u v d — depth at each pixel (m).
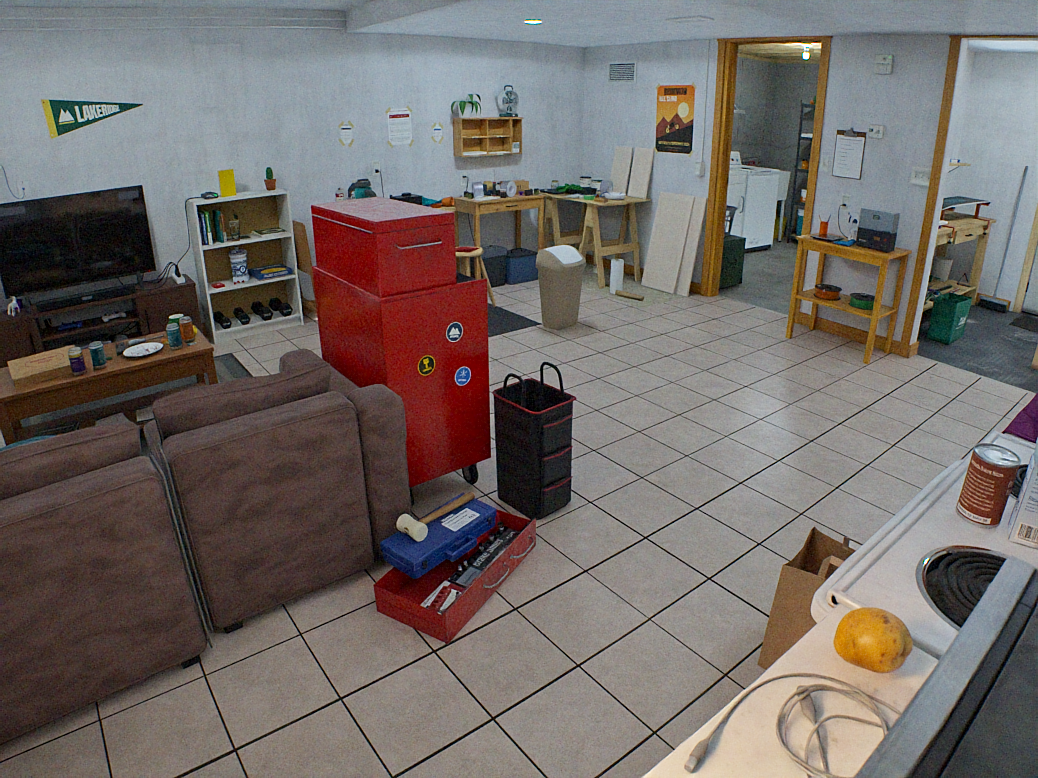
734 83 5.021
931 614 0.791
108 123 3.877
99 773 1.512
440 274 2.394
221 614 1.944
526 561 2.384
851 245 4.199
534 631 2.059
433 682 1.862
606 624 2.087
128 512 1.595
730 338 4.666
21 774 1.486
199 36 4.044
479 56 5.419
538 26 4.569
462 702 1.797
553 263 4.566
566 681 1.870
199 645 1.848
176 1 3.700
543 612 2.139
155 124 4.062
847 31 3.915
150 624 1.717
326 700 1.787
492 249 5.749
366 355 2.469
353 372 2.623
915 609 0.801
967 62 5.204
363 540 2.207
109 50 3.736
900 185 4.109
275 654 1.938
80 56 3.646
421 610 2.007
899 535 0.944
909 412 3.545
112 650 1.658
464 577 2.215
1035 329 5.065
